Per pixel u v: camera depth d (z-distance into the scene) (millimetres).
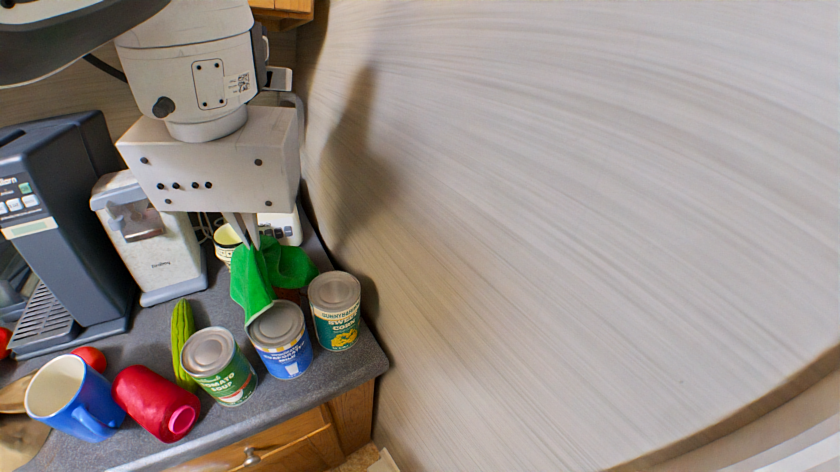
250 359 325
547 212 146
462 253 216
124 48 80
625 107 99
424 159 230
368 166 327
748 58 55
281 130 178
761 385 65
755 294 68
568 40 110
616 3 86
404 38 213
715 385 81
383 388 525
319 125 473
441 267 245
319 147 499
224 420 247
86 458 140
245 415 261
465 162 191
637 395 115
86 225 235
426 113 213
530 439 192
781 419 52
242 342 343
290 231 511
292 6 283
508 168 161
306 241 575
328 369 346
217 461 271
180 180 163
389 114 261
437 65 189
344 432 577
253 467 353
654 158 95
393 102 250
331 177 468
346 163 390
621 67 95
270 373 315
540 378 173
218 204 192
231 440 241
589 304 134
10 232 136
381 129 281
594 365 136
